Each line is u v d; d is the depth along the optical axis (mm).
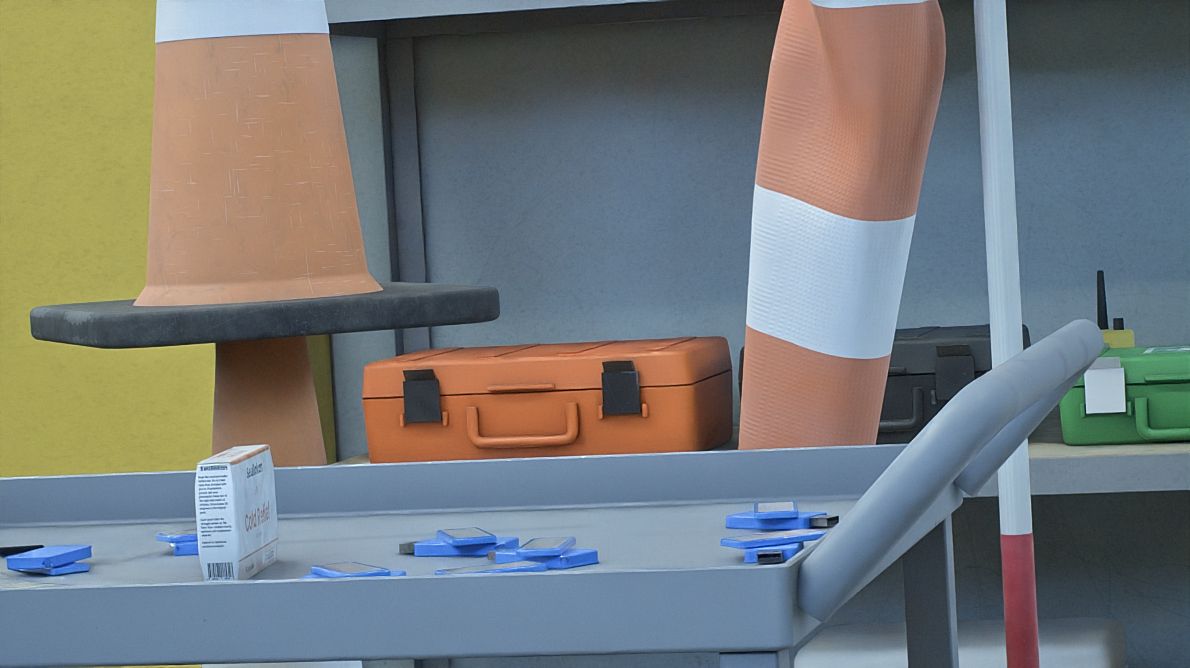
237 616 1543
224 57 2317
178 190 2328
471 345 4708
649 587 1499
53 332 2360
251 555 1820
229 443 2360
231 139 2314
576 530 1956
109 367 4329
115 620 1556
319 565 1763
